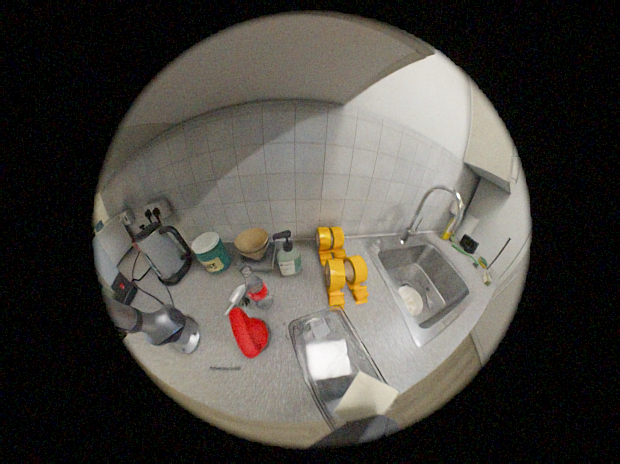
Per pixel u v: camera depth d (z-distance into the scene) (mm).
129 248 318
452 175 422
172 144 228
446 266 446
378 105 266
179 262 323
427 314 382
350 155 366
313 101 260
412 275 581
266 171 369
